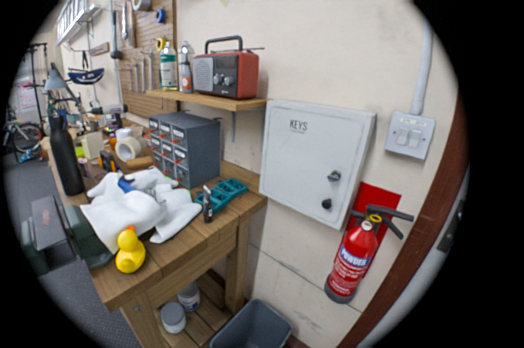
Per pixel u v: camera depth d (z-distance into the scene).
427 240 0.419
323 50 0.499
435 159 0.391
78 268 1.328
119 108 1.185
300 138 0.524
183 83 0.704
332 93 0.514
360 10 0.414
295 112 0.515
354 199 0.544
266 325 0.865
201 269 0.642
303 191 0.559
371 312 0.558
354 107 0.487
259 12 0.587
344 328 0.663
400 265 0.475
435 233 0.406
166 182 0.727
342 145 0.456
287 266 0.786
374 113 0.446
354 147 0.439
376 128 0.464
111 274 0.421
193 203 0.690
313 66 0.528
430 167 0.401
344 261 0.506
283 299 0.855
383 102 0.439
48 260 0.348
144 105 1.221
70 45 2.613
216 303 0.986
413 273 0.457
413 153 0.395
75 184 0.678
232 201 0.708
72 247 0.381
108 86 1.703
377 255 0.531
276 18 0.557
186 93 0.713
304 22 0.509
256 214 0.830
